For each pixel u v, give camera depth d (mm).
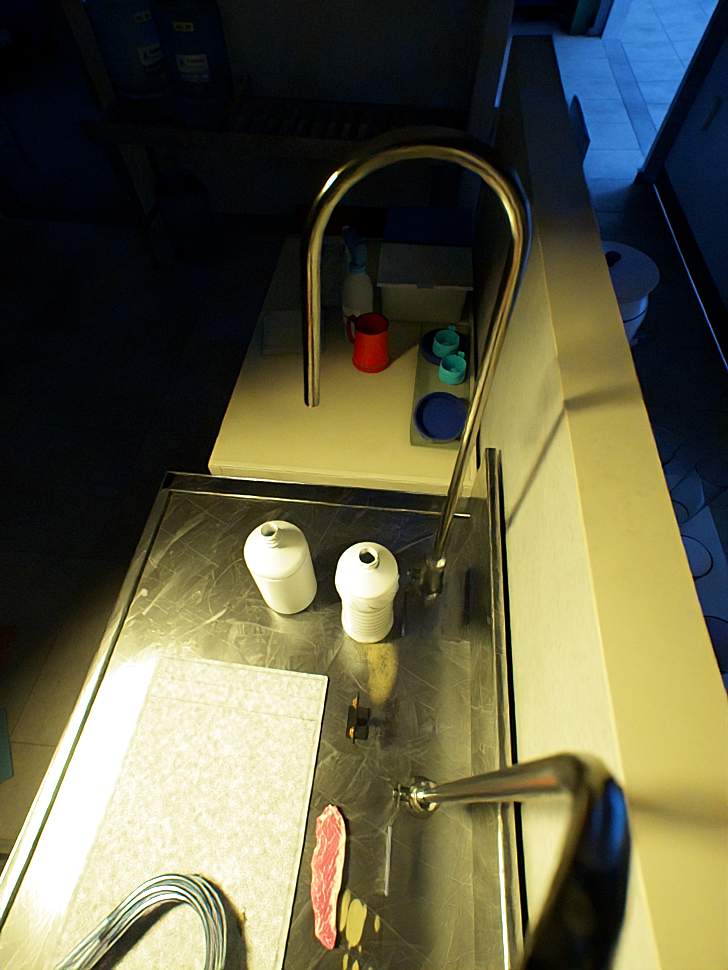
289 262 1416
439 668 787
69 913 633
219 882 643
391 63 2215
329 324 1265
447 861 654
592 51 4335
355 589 626
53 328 2486
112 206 3116
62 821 686
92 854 663
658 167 3074
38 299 2614
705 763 337
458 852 659
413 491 1024
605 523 438
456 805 687
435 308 1219
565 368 544
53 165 3400
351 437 1062
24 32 4213
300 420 1090
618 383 531
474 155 286
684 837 316
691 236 2663
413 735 735
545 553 545
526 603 602
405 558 891
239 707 756
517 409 736
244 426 1083
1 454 2054
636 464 473
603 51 4325
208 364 2328
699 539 951
